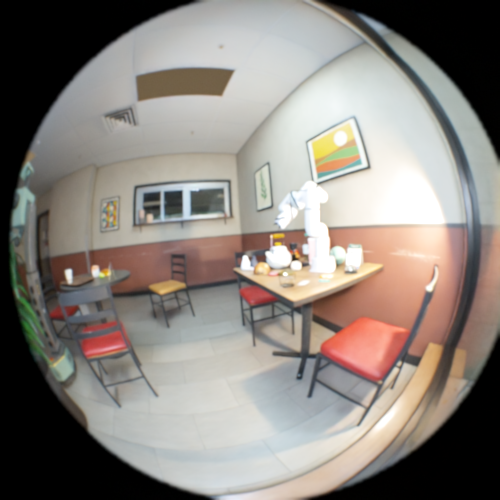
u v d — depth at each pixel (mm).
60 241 1506
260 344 1427
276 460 252
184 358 1166
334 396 680
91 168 1811
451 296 451
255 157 2647
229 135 2633
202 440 368
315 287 716
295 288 734
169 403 613
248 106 1835
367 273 820
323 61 825
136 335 1378
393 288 909
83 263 1903
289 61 920
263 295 1469
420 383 269
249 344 1436
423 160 557
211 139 2676
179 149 2782
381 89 567
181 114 1719
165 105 1390
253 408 681
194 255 3213
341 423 434
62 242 1547
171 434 343
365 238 1125
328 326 1525
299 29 368
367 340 618
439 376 191
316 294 650
